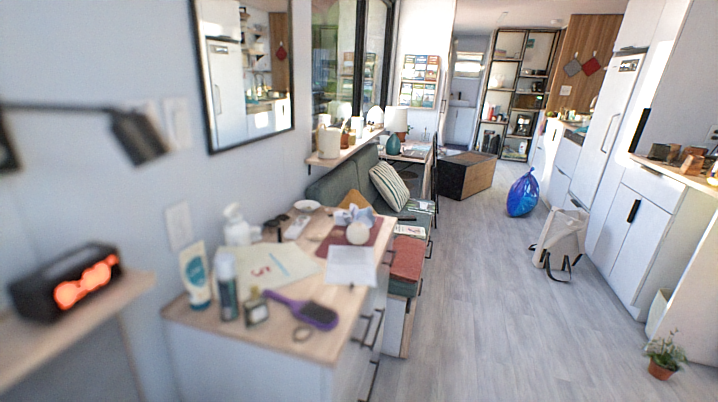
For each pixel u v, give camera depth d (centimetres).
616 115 244.5
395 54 304.0
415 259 164.4
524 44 541.1
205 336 75.0
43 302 43.0
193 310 77.2
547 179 388.6
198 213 84.7
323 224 124.1
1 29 43.5
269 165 115.4
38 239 51.2
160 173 71.4
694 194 168.5
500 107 584.4
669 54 198.7
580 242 233.6
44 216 51.5
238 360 74.6
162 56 67.4
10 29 44.4
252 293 70.5
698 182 160.6
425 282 226.9
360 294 86.1
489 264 253.3
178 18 69.7
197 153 81.1
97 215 59.5
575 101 428.3
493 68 566.1
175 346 79.9
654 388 156.3
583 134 302.1
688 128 208.5
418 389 149.2
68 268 46.4
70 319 46.4
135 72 62.3
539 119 538.0
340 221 122.4
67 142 53.0
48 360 49.9
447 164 376.8
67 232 55.1
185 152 77.3
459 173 368.7
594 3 341.6
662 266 185.0
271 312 78.0
